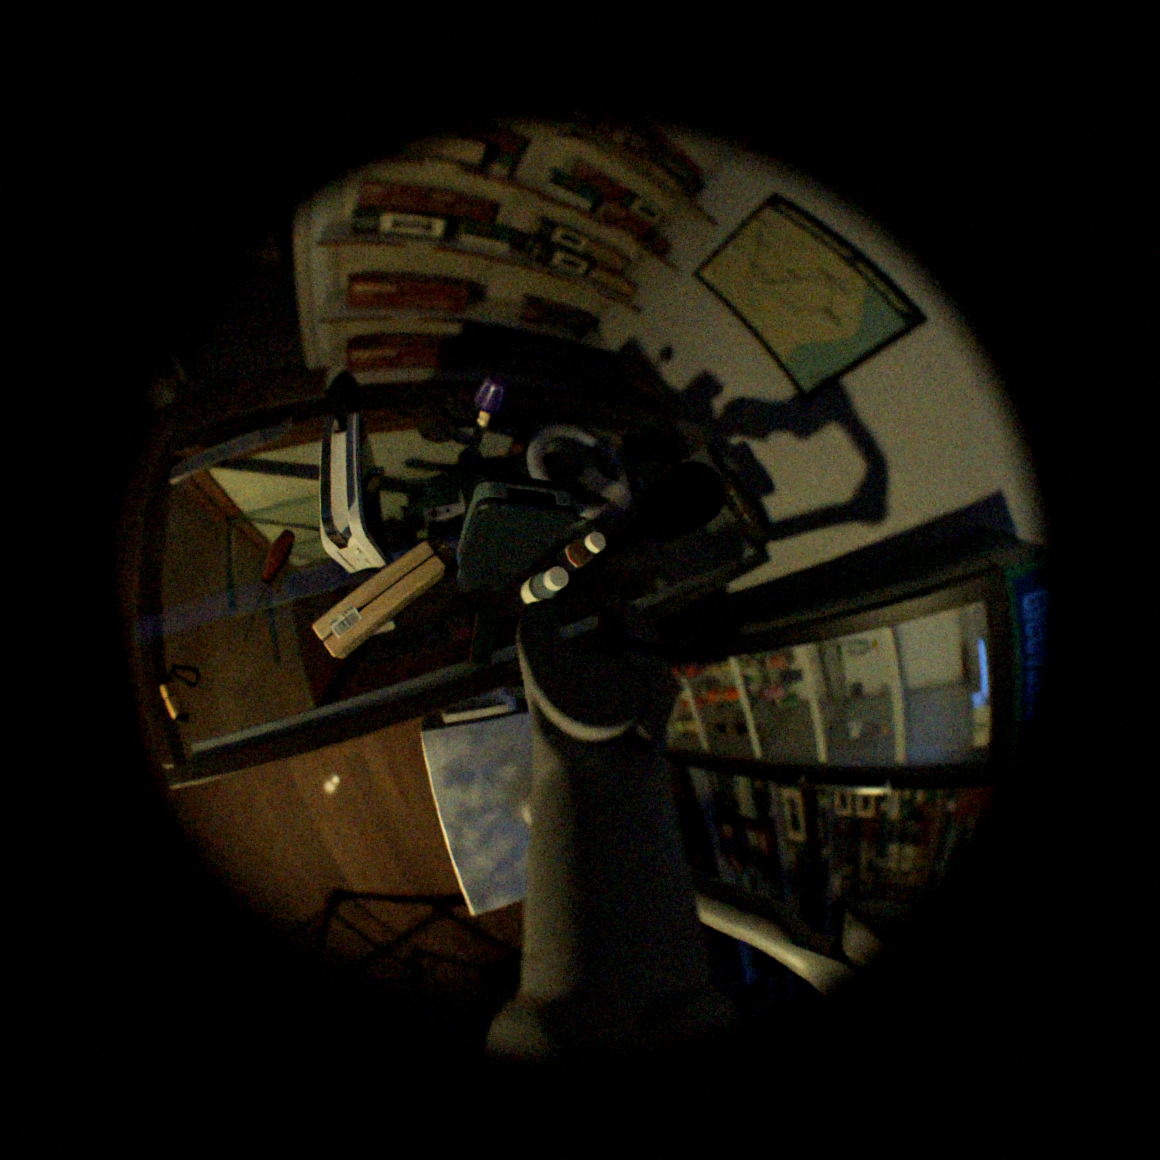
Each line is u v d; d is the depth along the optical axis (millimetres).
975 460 405
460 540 268
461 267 985
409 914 700
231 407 806
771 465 1131
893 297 401
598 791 91
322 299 773
